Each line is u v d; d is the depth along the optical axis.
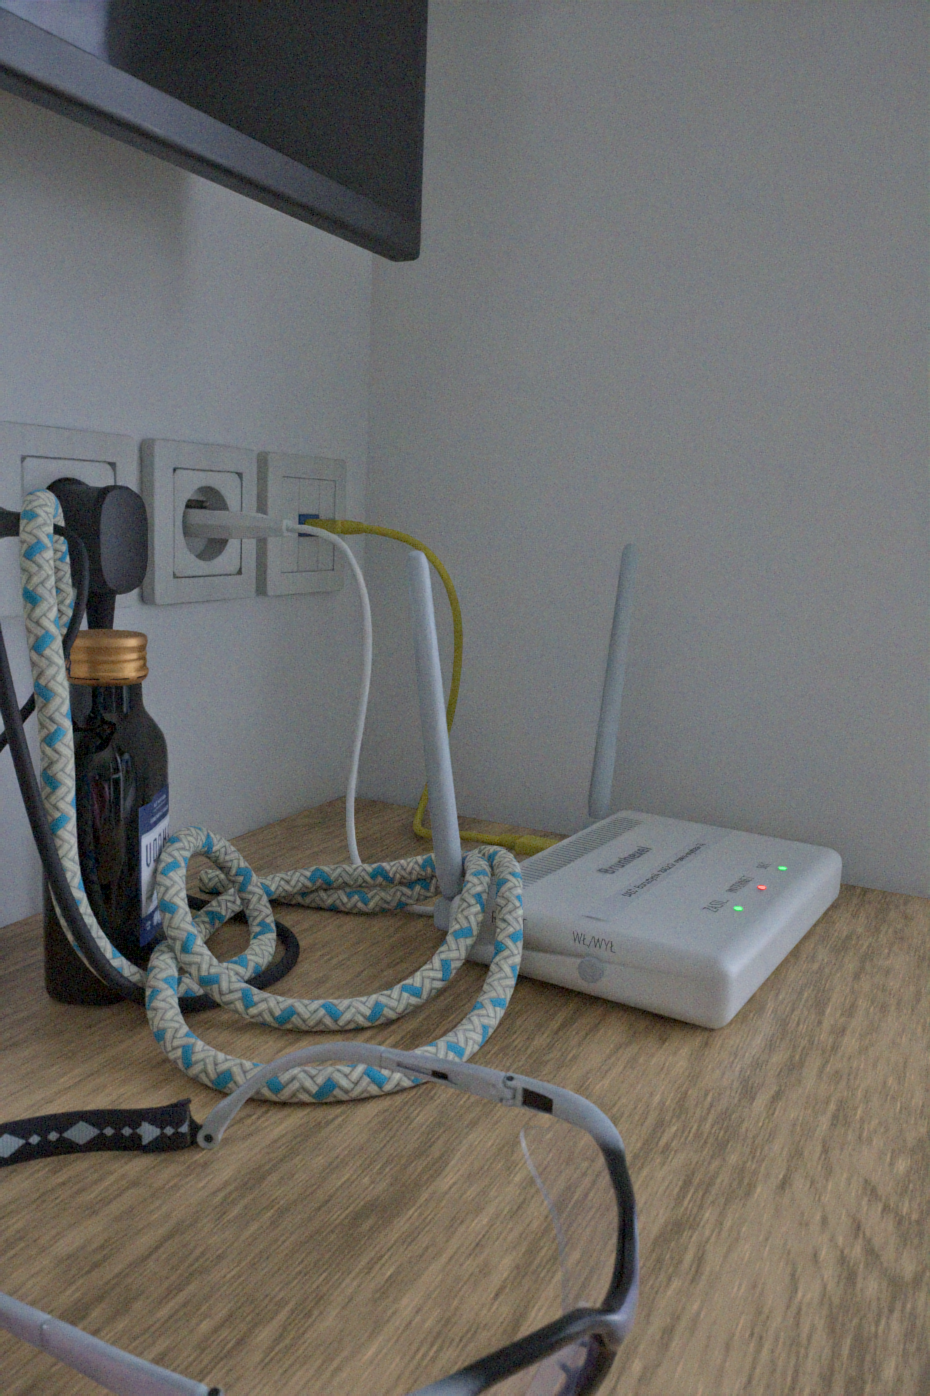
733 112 0.596
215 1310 0.263
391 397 0.711
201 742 0.605
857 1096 0.375
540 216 0.652
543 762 0.696
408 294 0.697
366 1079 0.356
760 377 0.607
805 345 0.595
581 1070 0.385
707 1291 0.277
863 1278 0.284
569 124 0.637
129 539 0.482
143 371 0.536
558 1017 0.425
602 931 0.431
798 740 0.623
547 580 0.679
